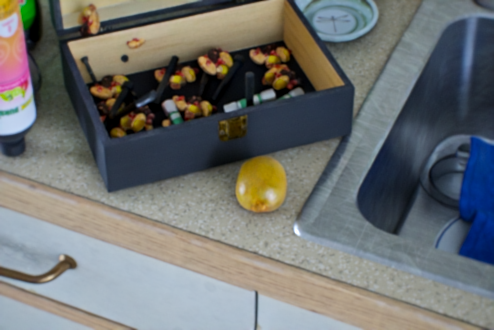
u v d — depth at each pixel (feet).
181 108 3.959
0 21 3.494
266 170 3.656
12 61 3.606
